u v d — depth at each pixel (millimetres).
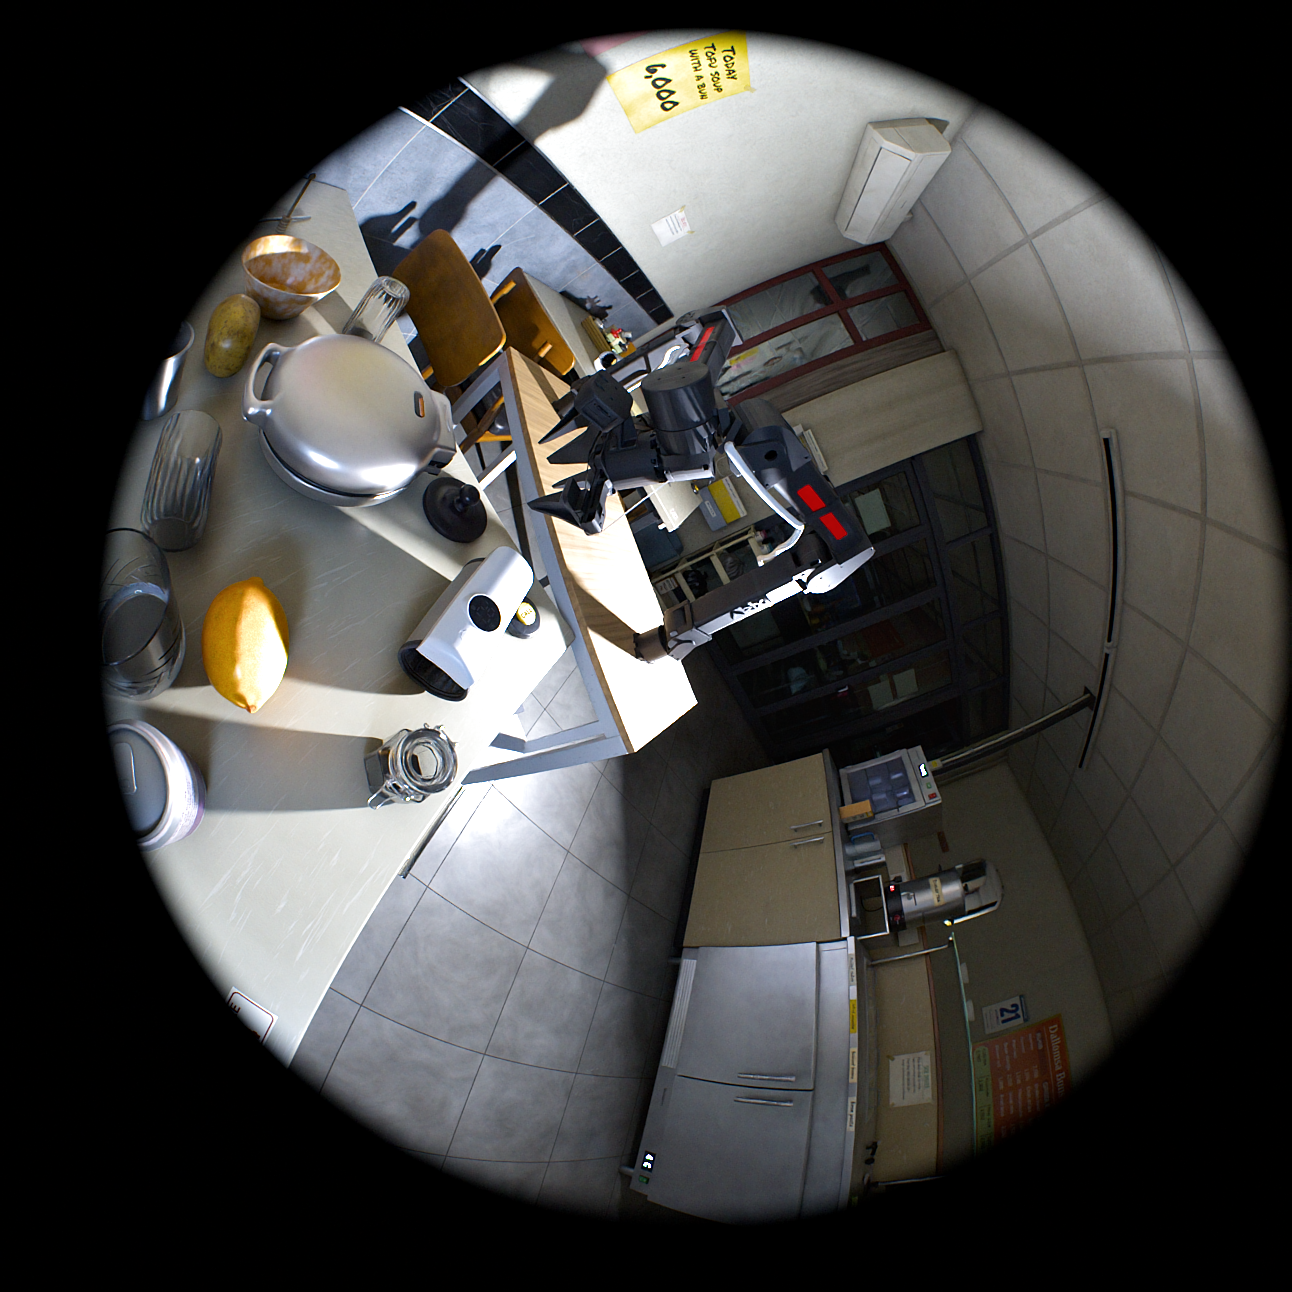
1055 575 1627
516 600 355
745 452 308
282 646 149
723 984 1004
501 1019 562
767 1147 344
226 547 130
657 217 820
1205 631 498
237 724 121
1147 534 750
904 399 1832
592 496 333
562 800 1227
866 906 1450
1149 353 353
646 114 309
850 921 1066
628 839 1442
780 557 545
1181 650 654
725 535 2508
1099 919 1099
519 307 721
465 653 271
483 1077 382
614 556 734
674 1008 992
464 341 518
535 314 727
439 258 410
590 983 883
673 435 291
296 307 142
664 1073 721
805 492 376
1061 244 386
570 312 1091
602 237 825
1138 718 996
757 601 563
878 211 816
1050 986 1103
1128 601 989
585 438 369
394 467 254
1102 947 940
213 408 95
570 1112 448
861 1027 683
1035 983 1223
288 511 192
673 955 1294
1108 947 868
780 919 1201
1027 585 2034
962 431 1831
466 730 330
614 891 1224
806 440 2009
